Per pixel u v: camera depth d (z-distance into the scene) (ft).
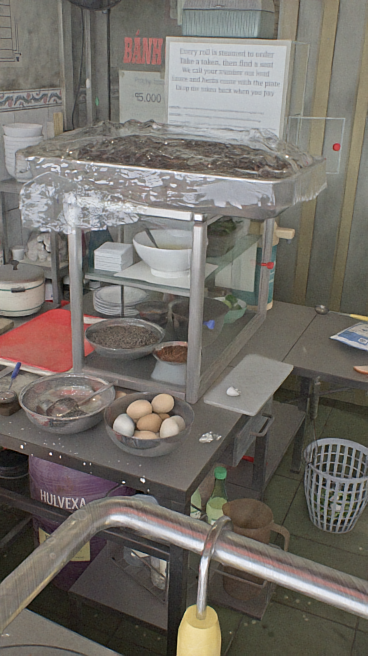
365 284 9.102
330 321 7.008
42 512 4.923
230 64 5.475
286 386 10.084
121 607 4.980
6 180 8.623
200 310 4.968
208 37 5.553
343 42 8.153
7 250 8.881
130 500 1.194
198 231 4.717
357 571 6.629
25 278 6.681
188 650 1.124
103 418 4.844
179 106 5.772
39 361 5.814
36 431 4.842
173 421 4.513
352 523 7.071
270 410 5.929
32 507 4.951
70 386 5.221
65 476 5.644
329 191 8.852
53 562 1.061
